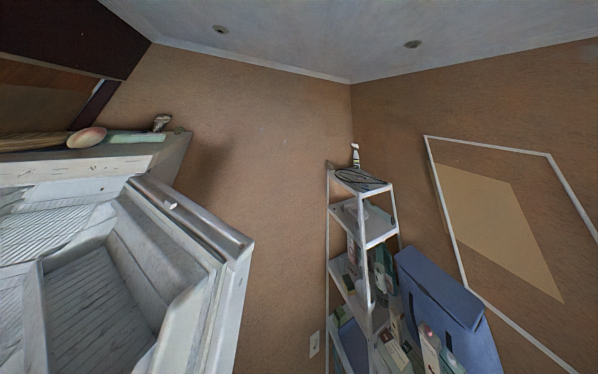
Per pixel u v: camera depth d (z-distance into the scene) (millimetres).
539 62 753
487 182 800
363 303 845
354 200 1380
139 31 929
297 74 1653
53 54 562
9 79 543
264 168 1160
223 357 205
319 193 1306
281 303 939
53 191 633
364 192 1050
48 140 490
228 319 217
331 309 1056
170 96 1028
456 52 1005
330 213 1211
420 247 971
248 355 803
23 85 582
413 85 1279
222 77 1244
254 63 1430
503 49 858
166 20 882
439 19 695
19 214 566
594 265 541
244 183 1062
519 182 716
